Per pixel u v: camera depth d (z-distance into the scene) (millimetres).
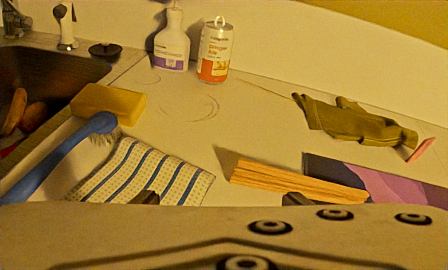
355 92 641
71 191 312
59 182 321
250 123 497
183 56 587
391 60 580
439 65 557
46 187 310
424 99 608
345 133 508
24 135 639
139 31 665
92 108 415
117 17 654
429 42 554
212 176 362
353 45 584
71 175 334
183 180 346
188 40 582
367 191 393
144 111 475
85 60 611
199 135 446
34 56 633
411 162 481
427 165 482
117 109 418
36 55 630
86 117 426
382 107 645
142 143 384
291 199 114
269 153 437
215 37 525
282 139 473
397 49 564
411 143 517
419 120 637
